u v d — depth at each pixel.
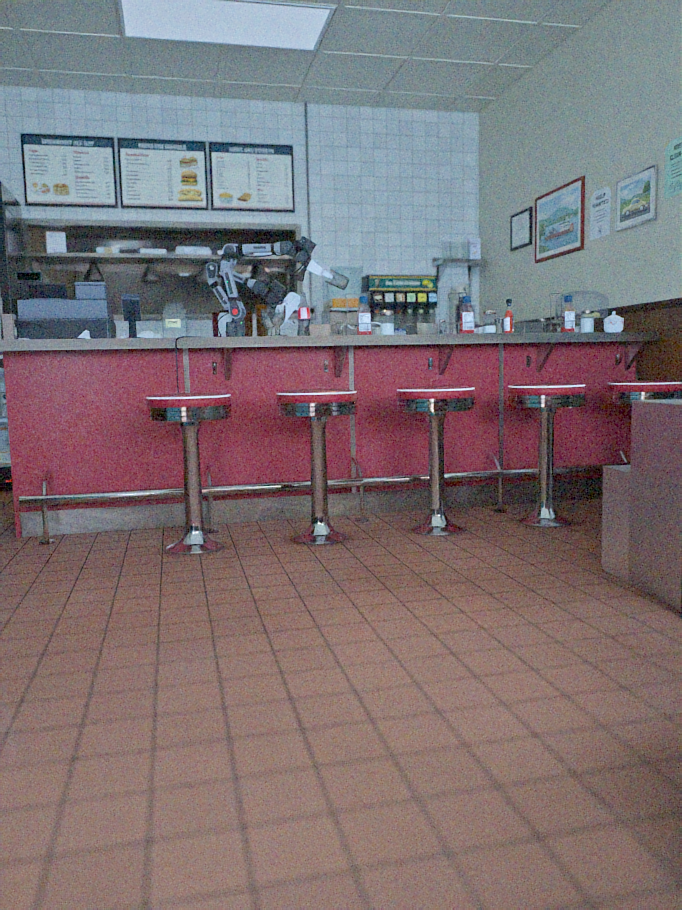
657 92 3.873
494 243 5.871
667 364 3.898
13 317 3.269
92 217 5.476
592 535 3.272
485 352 3.906
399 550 3.082
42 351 3.421
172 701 1.712
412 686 1.763
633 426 2.478
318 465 3.259
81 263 5.816
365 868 1.124
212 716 1.633
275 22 4.367
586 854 1.145
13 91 5.272
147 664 1.933
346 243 5.916
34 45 4.628
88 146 5.385
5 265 4.733
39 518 3.515
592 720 1.575
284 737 1.532
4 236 4.714
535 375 3.983
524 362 3.961
